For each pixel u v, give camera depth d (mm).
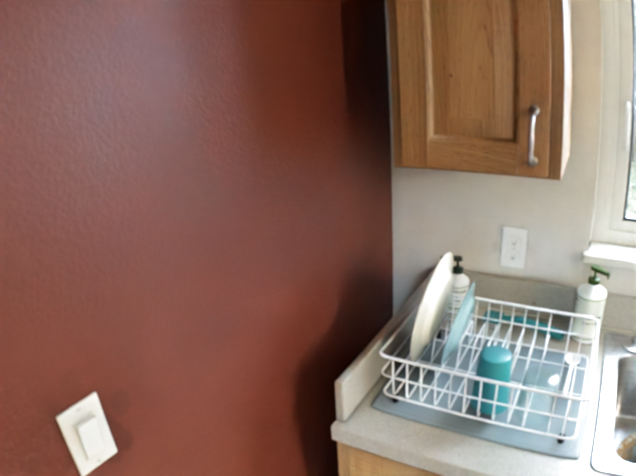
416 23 895
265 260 934
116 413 662
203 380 821
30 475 538
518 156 878
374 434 919
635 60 1027
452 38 870
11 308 511
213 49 740
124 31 594
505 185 1234
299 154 986
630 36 1008
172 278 734
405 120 977
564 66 794
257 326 938
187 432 798
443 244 1385
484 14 822
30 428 539
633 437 979
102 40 568
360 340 1364
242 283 882
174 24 664
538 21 774
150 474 729
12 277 510
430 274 1359
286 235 984
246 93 823
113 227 629
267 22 842
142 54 626
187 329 774
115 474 665
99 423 630
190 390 795
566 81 843
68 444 586
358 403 1006
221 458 886
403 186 1393
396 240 1463
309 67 975
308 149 1012
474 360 1077
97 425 617
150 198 678
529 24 785
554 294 1230
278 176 935
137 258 671
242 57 800
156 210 691
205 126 752
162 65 659
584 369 993
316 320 1133
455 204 1327
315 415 1192
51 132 531
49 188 540
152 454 730
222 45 755
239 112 815
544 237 1219
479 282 1339
